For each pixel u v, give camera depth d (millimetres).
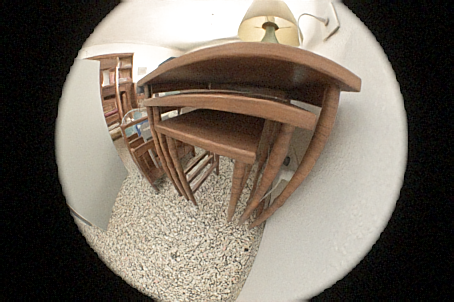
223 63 96
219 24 1399
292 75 93
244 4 604
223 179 575
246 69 119
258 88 371
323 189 93
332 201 63
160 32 1130
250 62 84
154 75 114
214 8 735
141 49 1300
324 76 51
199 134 142
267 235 200
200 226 303
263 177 148
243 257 187
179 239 222
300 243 68
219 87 432
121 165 376
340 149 79
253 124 200
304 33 145
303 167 111
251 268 117
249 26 198
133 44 921
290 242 91
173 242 200
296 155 264
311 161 100
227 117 231
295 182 125
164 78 153
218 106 99
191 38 2024
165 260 112
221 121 201
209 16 1010
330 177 87
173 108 243
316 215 79
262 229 257
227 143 125
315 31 80
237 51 65
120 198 252
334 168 84
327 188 85
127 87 563
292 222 130
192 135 138
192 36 1900
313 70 52
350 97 56
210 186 518
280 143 110
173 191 440
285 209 195
